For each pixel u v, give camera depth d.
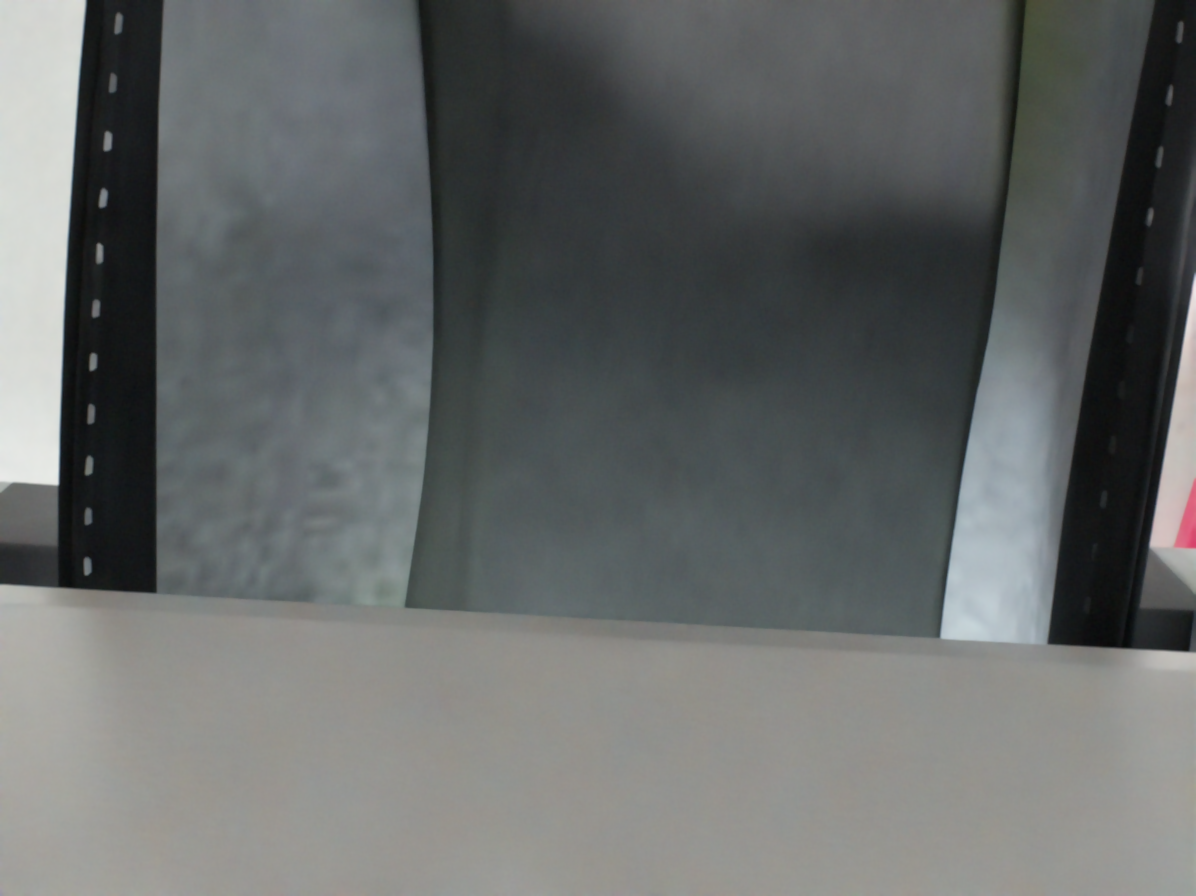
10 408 0.307
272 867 0.059
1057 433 0.117
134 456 0.113
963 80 0.120
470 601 0.132
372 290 0.125
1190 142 0.095
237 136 0.115
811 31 0.121
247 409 0.120
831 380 0.125
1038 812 0.066
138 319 0.111
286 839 0.061
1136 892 0.061
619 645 0.079
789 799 0.066
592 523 0.129
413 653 0.077
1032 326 0.122
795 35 0.121
